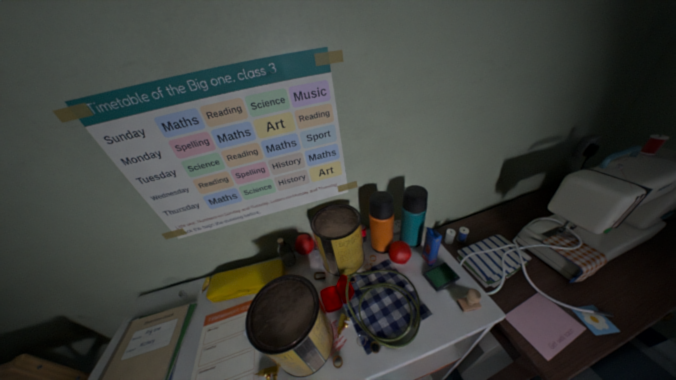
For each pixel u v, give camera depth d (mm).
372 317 413
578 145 756
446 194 687
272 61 354
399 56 409
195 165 412
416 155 560
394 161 551
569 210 466
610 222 401
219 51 326
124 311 578
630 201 366
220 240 534
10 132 295
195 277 580
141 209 429
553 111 619
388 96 449
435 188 655
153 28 286
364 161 525
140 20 277
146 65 307
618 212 383
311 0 322
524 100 561
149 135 359
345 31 360
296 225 577
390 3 353
